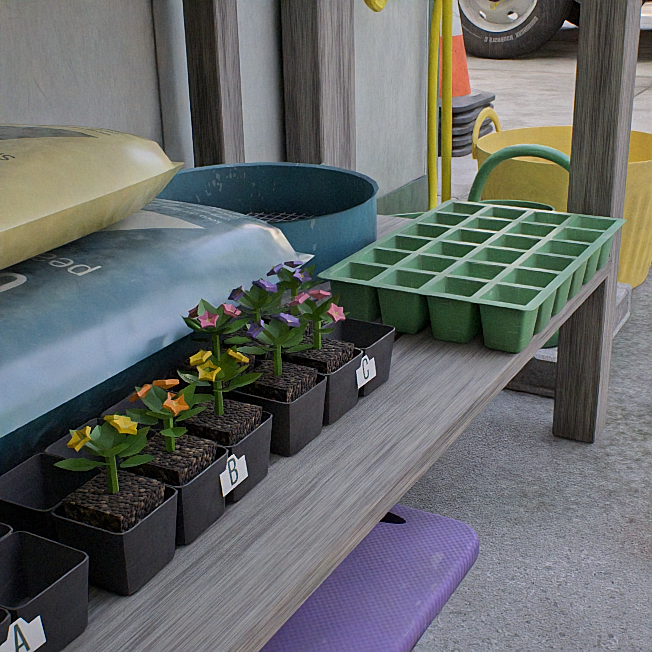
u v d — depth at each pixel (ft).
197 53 4.484
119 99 4.389
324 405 2.550
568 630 3.063
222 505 2.174
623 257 5.726
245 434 2.249
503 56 16.432
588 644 3.001
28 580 1.896
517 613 3.145
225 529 2.141
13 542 1.869
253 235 3.005
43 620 1.715
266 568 2.006
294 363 2.576
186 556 2.051
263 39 5.281
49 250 2.563
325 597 3.095
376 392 2.761
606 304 3.941
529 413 4.440
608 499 3.758
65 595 1.753
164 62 4.593
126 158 2.694
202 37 4.443
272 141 5.517
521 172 5.592
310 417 2.458
